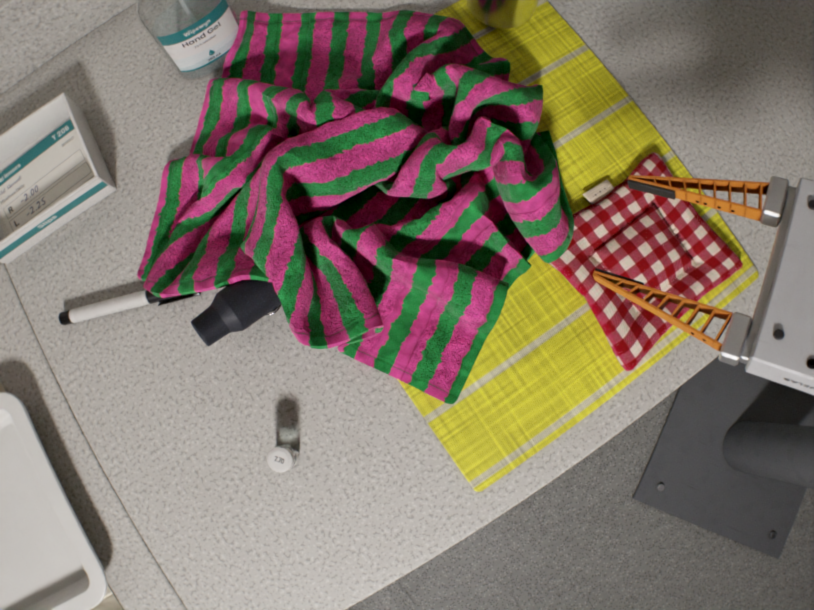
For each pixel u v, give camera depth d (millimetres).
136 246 486
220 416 464
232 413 464
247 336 474
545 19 516
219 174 447
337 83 493
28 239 472
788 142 500
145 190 494
